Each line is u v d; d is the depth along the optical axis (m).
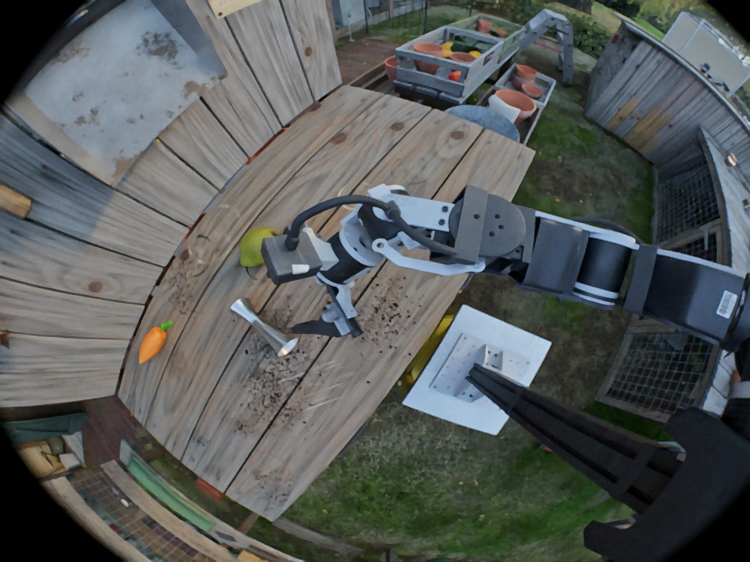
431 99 0.842
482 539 0.777
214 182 0.429
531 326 1.156
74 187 0.159
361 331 0.274
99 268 0.258
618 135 1.461
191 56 0.171
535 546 0.704
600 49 1.856
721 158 0.689
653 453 0.093
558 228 0.195
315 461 0.334
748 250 0.523
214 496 0.782
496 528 0.816
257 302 0.406
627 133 1.378
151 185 0.297
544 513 0.818
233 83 0.303
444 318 1.034
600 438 0.170
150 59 0.127
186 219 0.414
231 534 0.489
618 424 0.960
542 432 0.263
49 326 0.159
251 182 0.466
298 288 0.412
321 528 0.822
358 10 1.631
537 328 1.154
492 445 0.999
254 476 0.317
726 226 0.588
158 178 0.303
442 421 1.049
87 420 0.877
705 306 0.101
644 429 0.918
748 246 0.529
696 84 0.526
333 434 0.350
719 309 0.089
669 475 0.063
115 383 0.336
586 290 0.209
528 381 0.666
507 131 0.727
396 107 0.514
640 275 0.171
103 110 0.122
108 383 0.313
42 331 0.142
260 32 0.250
